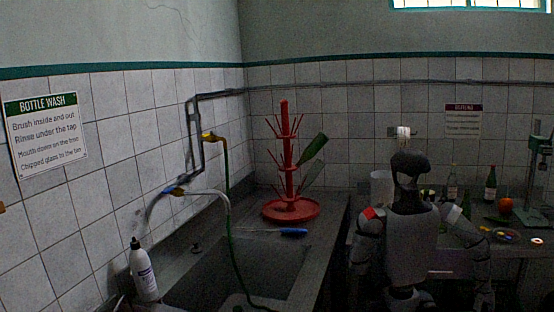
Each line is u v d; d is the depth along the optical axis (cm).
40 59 71.3
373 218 101.2
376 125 178.1
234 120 184.3
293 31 178.4
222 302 146.7
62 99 78.3
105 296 93.2
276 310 138.8
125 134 103.8
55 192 77.5
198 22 144.7
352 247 116.2
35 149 70.9
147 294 100.0
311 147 193.7
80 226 85.6
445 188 173.0
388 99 172.1
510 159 158.2
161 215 123.1
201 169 143.0
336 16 168.8
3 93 61.7
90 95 88.4
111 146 97.8
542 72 140.5
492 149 160.3
